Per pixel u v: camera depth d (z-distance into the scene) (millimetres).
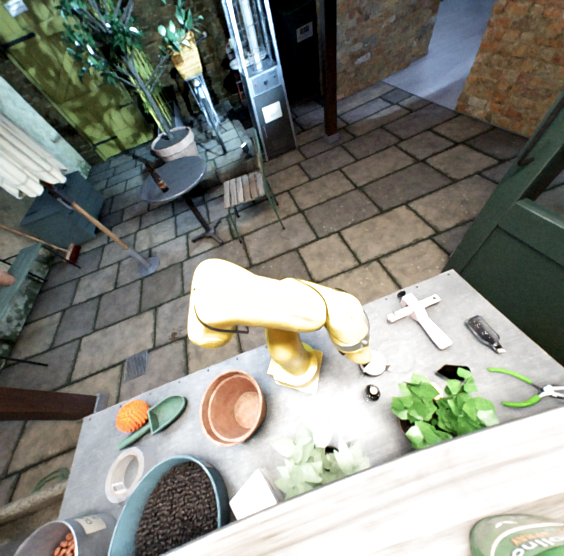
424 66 3412
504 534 170
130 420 697
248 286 311
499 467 213
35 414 1396
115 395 1790
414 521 208
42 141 3821
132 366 1888
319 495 230
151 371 1824
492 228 1043
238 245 2368
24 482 1618
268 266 2113
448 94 2873
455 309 703
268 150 3057
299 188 2634
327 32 2208
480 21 3657
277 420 660
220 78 4255
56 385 1981
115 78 3916
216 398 636
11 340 2379
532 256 954
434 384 595
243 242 2384
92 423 799
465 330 666
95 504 669
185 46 2338
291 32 3571
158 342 1958
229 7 2115
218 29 3836
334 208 2311
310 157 2938
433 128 2600
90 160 4641
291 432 635
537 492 202
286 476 438
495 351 623
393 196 2196
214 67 4131
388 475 225
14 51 3522
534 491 202
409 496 216
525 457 213
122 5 3447
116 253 2846
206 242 2526
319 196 2470
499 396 573
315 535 217
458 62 3206
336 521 218
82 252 3047
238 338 1796
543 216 862
